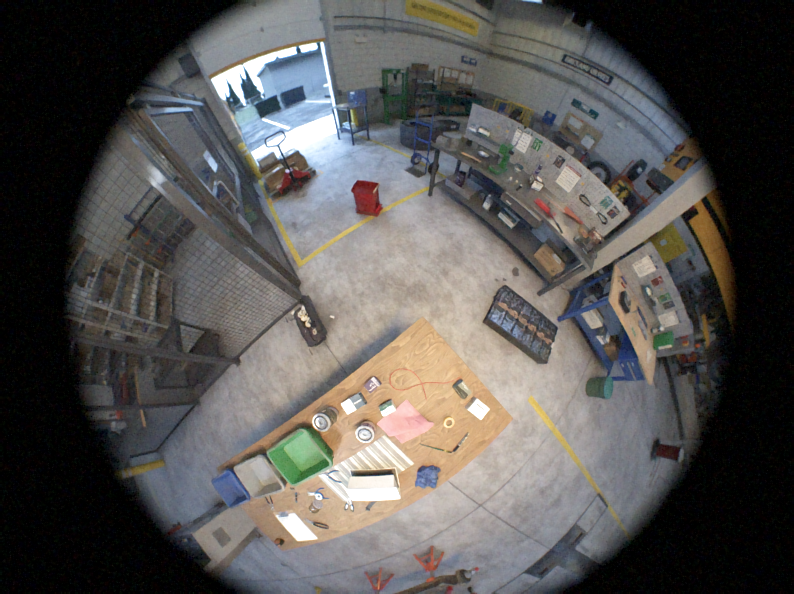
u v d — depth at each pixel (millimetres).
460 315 1867
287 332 1772
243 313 1831
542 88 2419
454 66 2865
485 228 2315
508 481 1153
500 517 935
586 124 2260
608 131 1784
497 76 3119
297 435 702
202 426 1192
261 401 1471
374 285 1978
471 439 769
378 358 938
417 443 771
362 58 1910
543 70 1801
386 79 2539
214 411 1321
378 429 799
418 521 1007
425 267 2064
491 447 1349
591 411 1343
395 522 1002
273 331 1769
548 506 870
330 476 669
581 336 1749
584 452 1118
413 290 1962
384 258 2101
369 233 2236
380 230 2254
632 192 2297
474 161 1549
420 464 721
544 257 1771
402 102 3519
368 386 830
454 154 1589
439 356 944
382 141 3331
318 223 2318
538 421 1408
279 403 1487
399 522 1002
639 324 866
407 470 707
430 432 794
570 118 2566
